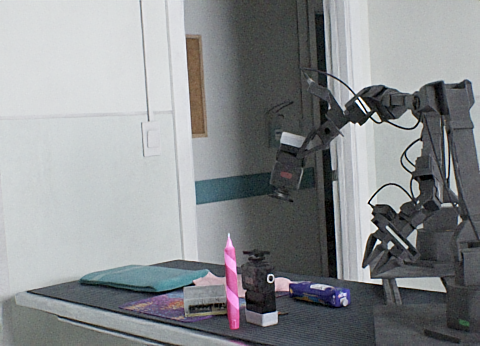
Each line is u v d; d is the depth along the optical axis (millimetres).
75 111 2375
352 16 3324
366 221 3399
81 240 2391
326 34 3395
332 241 8043
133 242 2531
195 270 2275
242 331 1553
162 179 2614
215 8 4562
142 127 2545
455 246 1316
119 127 2489
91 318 1848
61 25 2339
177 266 2363
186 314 1686
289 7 5019
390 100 1588
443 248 1936
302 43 5111
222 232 4610
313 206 5197
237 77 4692
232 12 4660
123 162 2501
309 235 5169
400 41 3314
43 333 2300
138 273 2154
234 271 1568
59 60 2335
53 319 2324
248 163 4761
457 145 1351
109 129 2462
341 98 3367
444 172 1960
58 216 2334
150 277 2091
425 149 1789
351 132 3349
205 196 4485
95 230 2427
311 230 5184
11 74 2225
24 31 2253
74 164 2373
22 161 2250
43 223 2299
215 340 1527
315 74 5183
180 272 2120
